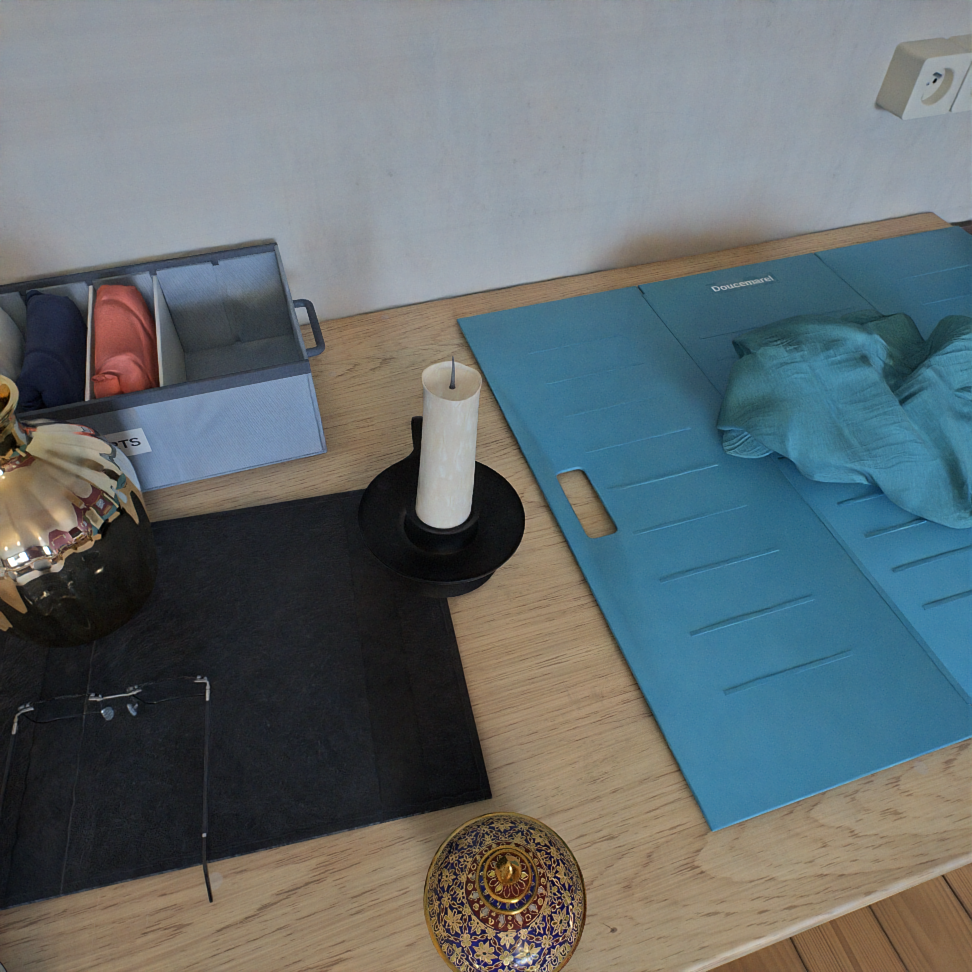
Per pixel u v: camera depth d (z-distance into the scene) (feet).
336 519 2.160
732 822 1.597
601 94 2.533
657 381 2.542
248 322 2.639
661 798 1.663
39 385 1.979
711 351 2.652
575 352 2.640
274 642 1.894
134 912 1.504
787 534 2.112
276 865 1.565
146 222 2.367
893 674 1.829
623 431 2.380
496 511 2.072
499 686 1.836
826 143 2.965
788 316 2.794
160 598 1.977
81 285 2.362
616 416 2.425
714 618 1.929
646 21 2.405
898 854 1.592
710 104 2.686
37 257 2.340
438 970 1.445
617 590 1.982
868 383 2.096
